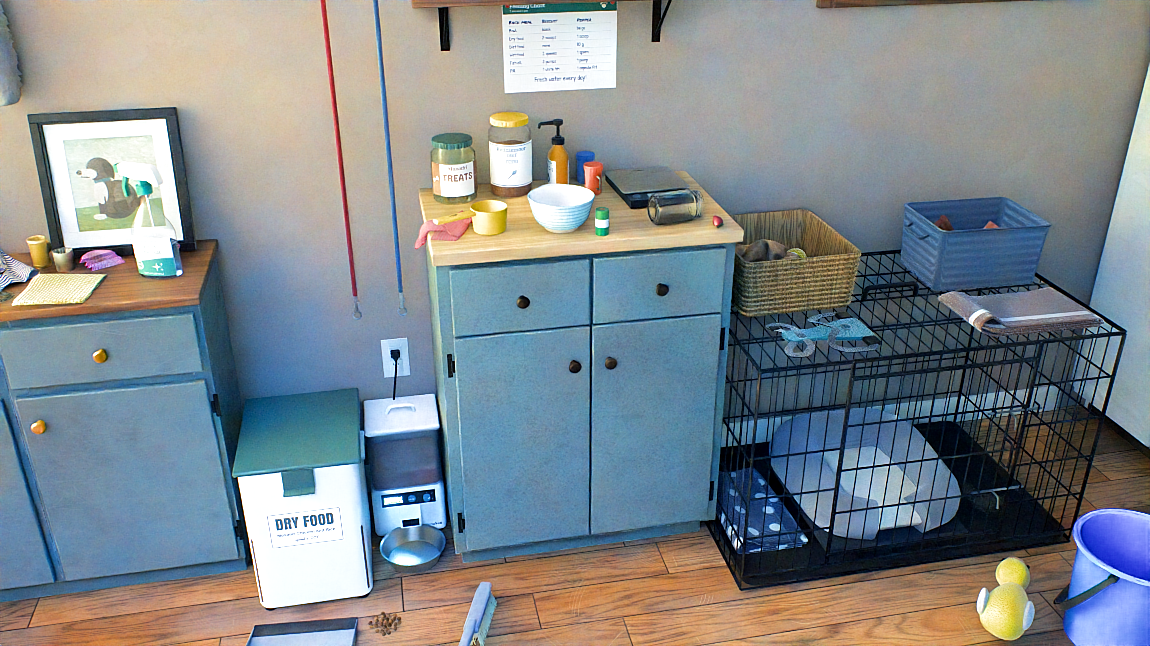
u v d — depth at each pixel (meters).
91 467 2.288
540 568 2.568
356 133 2.429
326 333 2.639
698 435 2.466
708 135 2.617
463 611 2.428
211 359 2.280
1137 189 2.828
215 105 2.334
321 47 2.326
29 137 2.282
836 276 2.435
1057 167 2.878
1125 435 3.097
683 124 2.590
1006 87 2.734
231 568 2.552
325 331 2.636
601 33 2.442
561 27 2.416
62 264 2.271
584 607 2.440
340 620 2.398
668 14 2.458
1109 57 2.758
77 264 2.320
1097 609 2.235
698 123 2.597
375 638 2.347
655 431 2.434
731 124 2.617
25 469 2.278
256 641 2.333
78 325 2.139
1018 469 2.845
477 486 2.397
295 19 2.288
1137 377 2.894
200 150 2.371
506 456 2.377
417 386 2.763
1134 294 2.876
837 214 2.798
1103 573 2.194
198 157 2.377
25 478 2.275
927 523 2.609
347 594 2.445
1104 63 2.763
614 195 2.447
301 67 2.337
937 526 2.626
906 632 2.362
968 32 2.641
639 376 2.356
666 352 2.342
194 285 2.212
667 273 2.252
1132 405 2.924
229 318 2.567
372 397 2.749
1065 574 2.545
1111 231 2.972
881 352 3.036
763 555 2.591
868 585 2.509
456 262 2.131
